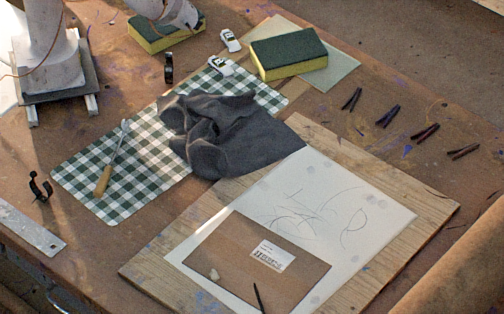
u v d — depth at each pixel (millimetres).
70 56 2855
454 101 4128
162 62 2989
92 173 2756
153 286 2539
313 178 2726
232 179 2727
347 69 2964
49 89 2886
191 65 2981
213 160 2755
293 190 2704
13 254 2790
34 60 2846
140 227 2657
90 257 2605
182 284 2542
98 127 2850
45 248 2617
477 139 2816
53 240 2631
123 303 2527
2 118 2871
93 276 2572
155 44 2992
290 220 2649
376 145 2807
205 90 2923
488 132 2830
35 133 2839
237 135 2822
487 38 4328
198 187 2729
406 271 2574
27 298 3355
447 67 4234
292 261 2573
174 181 2738
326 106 2888
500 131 2832
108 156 2788
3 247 2825
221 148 2735
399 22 4385
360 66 2975
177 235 2626
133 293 2543
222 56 3001
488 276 2358
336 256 2585
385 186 2710
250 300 2509
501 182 2731
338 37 4336
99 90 2890
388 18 4399
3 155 2796
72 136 2832
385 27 4368
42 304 3342
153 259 2585
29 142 2821
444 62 4250
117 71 2970
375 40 4325
